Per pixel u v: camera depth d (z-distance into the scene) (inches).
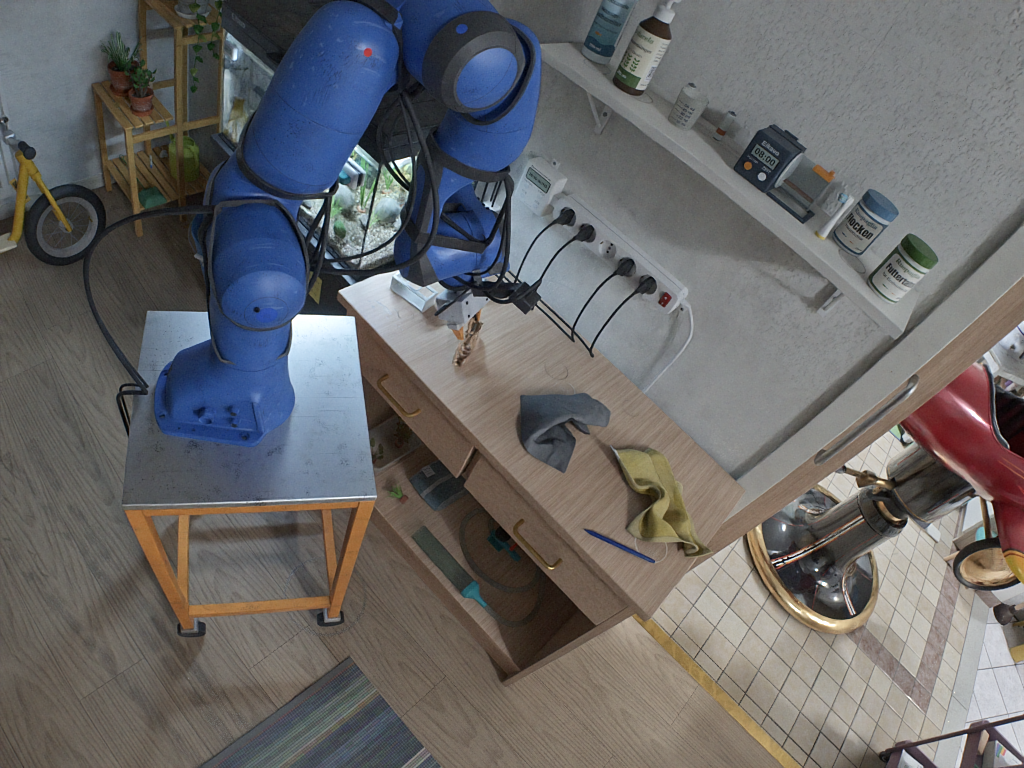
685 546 40.65
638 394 49.23
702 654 69.28
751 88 33.70
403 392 46.27
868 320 35.05
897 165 30.00
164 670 49.96
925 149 28.56
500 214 32.75
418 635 60.53
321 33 19.55
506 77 21.25
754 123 34.61
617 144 41.77
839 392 38.41
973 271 29.19
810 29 29.77
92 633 49.31
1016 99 24.28
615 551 39.29
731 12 32.24
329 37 19.52
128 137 67.55
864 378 36.32
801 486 45.30
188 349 33.72
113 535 55.62
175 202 86.63
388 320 45.28
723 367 44.01
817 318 37.38
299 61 20.12
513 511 43.14
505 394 44.56
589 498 41.26
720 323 42.60
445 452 45.93
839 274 29.16
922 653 79.74
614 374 49.75
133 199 74.89
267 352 30.77
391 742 52.94
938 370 34.43
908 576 88.78
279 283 23.96
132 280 75.29
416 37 20.62
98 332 68.82
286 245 24.79
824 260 29.45
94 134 76.77
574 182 45.76
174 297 76.01
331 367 40.10
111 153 81.30
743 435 45.33
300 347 40.25
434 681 58.09
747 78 33.57
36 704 43.52
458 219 35.18
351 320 43.20
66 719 43.88
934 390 35.10
